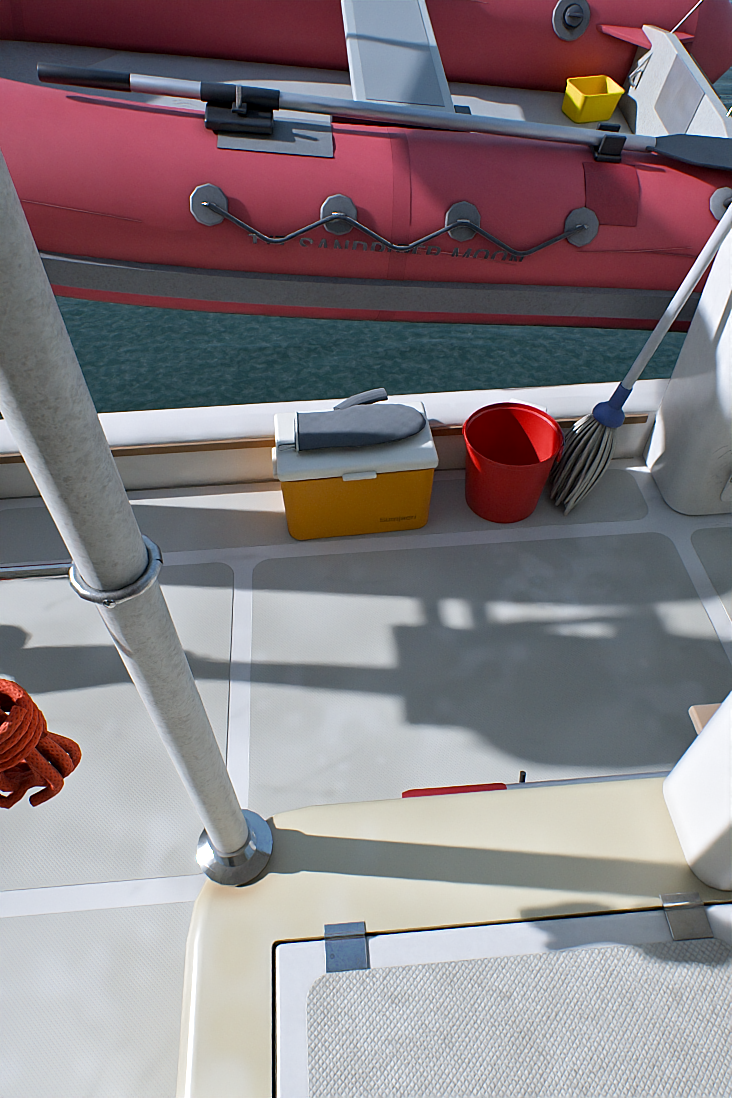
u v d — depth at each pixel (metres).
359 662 1.443
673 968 0.696
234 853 0.733
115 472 0.360
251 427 1.679
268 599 1.546
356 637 1.481
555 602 1.530
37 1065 1.026
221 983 0.694
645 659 1.437
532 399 1.728
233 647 1.472
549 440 1.629
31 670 1.443
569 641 1.467
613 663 1.432
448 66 2.369
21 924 1.144
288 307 1.685
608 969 0.696
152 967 1.103
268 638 1.483
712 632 1.475
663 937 0.715
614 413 1.549
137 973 1.098
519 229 1.575
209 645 1.474
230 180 1.484
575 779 0.931
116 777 1.297
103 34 2.226
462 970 0.698
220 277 1.563
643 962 0.700
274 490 1.759
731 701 0.654
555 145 1.618
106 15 2.178
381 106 1.526
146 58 2.279
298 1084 0.644
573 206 1.579
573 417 1.707
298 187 1.503
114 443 1.664
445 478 1.777
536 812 0.795
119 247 1.516
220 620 1.513
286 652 1.460
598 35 2.322
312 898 0.742
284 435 1.553
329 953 0.708
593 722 1.352
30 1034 1.050
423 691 1.399
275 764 1.308
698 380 1.515
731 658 1.437
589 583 1.560
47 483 0.339
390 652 1.457
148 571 0.406
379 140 1.553
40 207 1.460
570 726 1.347
